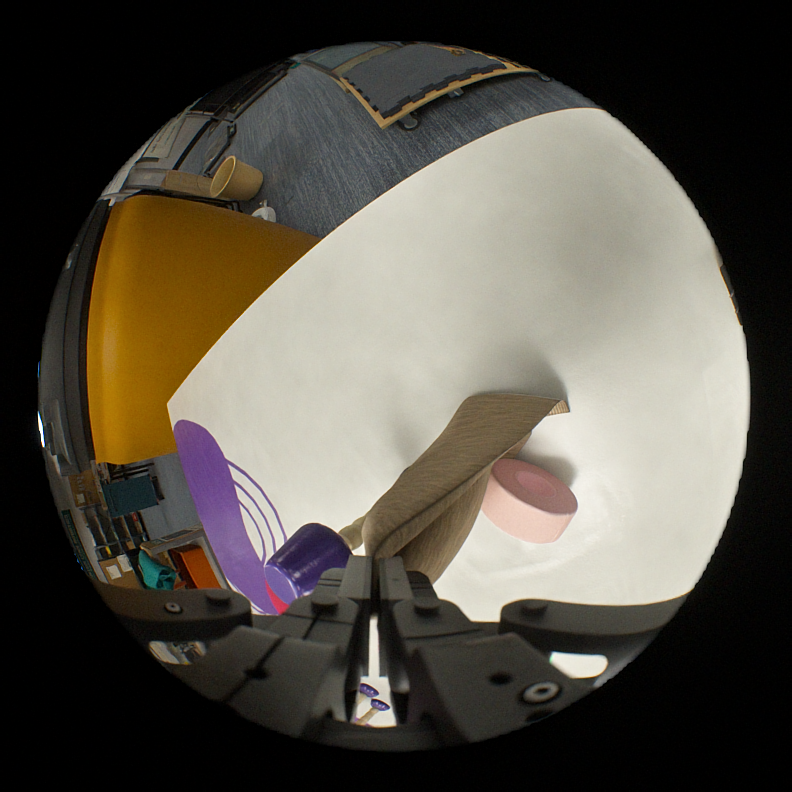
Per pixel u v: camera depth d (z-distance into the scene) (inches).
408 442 11.04
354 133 44.44
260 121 59.96
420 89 28.73
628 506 7.23
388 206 10.30
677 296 5.82
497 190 8.21
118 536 176.31
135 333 20.84
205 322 27.28
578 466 8.08
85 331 16.66
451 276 9.49
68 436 16.45
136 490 114.85
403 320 10.58
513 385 8.92
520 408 7.21
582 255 7.27
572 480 8.20
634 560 7.02
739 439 4.48
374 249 10.83
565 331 7.91
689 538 5.76
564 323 7.90
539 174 7.38
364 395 11.80
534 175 7.47
